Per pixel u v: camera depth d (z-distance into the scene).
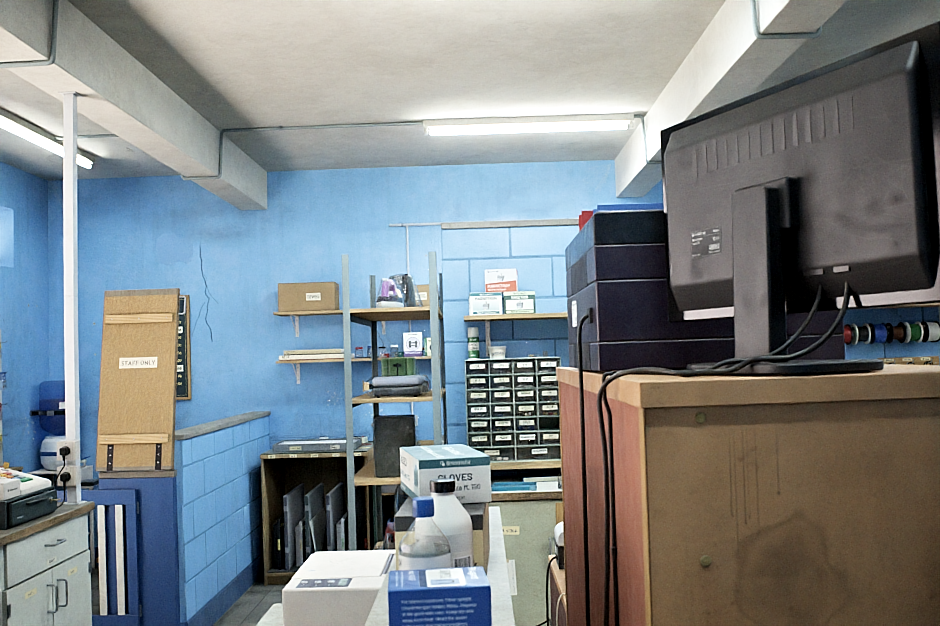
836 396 0.927
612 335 1.276
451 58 4.147
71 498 3.465
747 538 0.926
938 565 0.922
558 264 4.270
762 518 0.926
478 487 1.338
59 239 6.502
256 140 5.571
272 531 5.946
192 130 4.786
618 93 4.798
